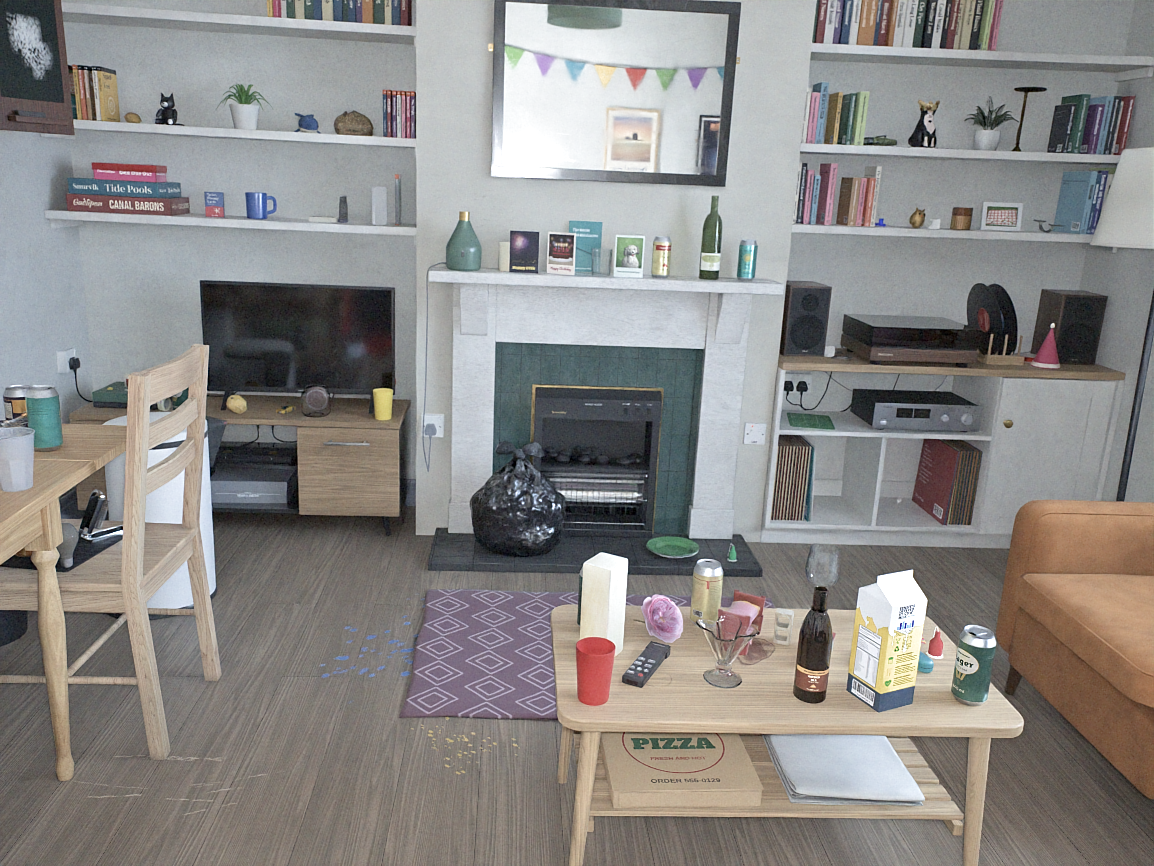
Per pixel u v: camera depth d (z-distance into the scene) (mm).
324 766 2341
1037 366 3805
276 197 3826
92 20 3541
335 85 3731
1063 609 2412
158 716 2317
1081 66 3723
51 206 3597
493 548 3548
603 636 1971
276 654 2862
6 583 2214
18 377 3390
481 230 3549
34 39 3079
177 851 2041
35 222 3482
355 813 2178
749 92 3474
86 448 2276
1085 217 3786
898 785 2019
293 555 3588
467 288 3462
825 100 3704
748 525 3909
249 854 2039
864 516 3969
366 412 3781
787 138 3523
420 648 2911
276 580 3367
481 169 3493
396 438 3655
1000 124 3905
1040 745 2579
